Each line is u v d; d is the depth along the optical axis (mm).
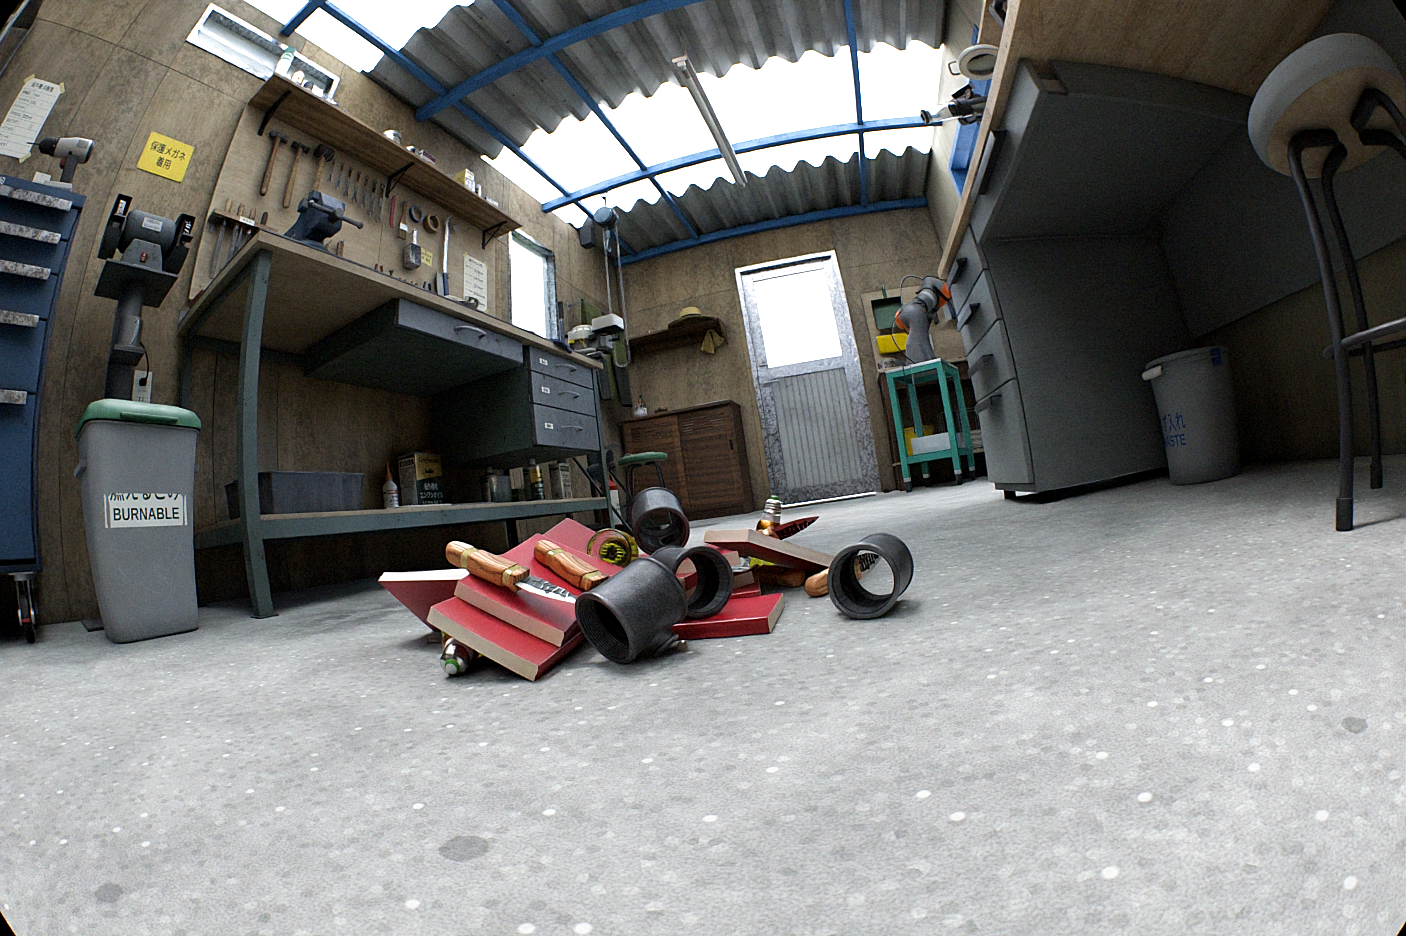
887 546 485
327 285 1112
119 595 427
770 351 4411
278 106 1102
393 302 1323
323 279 1074
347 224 1681
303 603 1021
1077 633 288
